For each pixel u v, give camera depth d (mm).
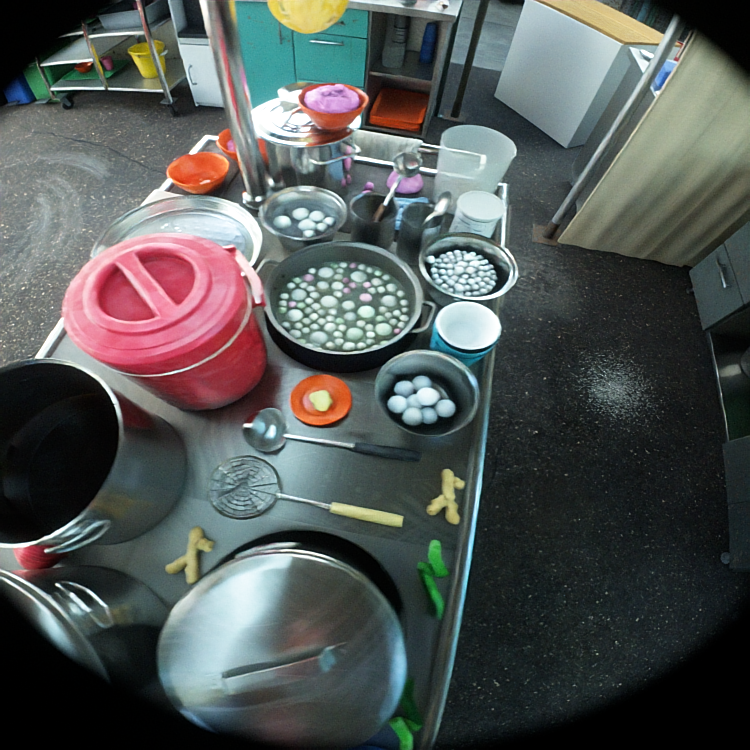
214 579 417
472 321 748
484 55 3167
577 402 1616
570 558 1315
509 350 1714
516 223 2110
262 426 686
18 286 1679
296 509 629
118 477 438
